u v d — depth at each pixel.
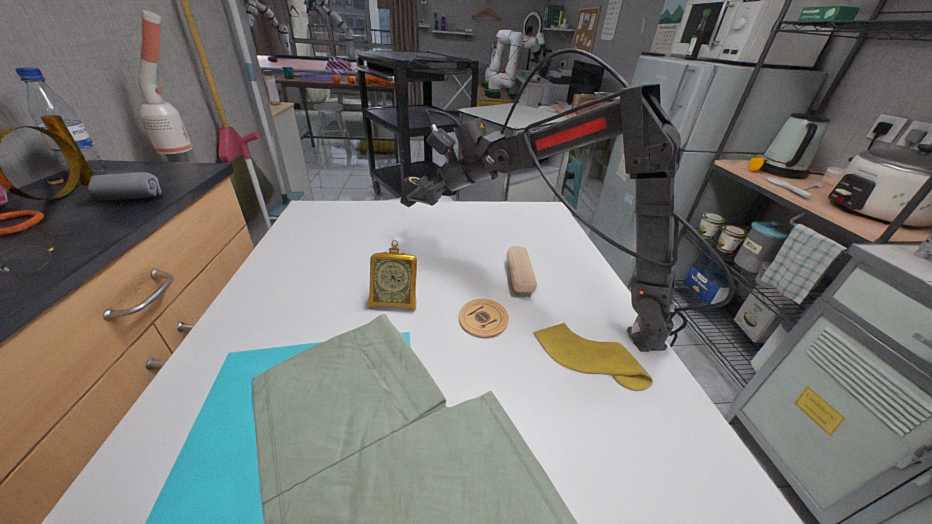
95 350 0.538
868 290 0.866
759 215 1.661
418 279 0.761
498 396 0.531
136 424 0.460
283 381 0.524
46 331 0.470
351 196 2.763
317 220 0.950
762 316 1.464
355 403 0.501
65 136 0.672
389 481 0.419
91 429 0.531
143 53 0.852
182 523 0.374
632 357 0.596
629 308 0.726
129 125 0.965
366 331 0.617
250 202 1.441
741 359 1.588
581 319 0.688
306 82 2.968
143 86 0.888
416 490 0.413
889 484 0.826
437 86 5.206
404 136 2.092
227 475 0.415
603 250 2.075
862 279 0.878
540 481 0.432
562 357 0.600
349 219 0.966
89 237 0.565
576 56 3.885
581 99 2.517
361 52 2.227
